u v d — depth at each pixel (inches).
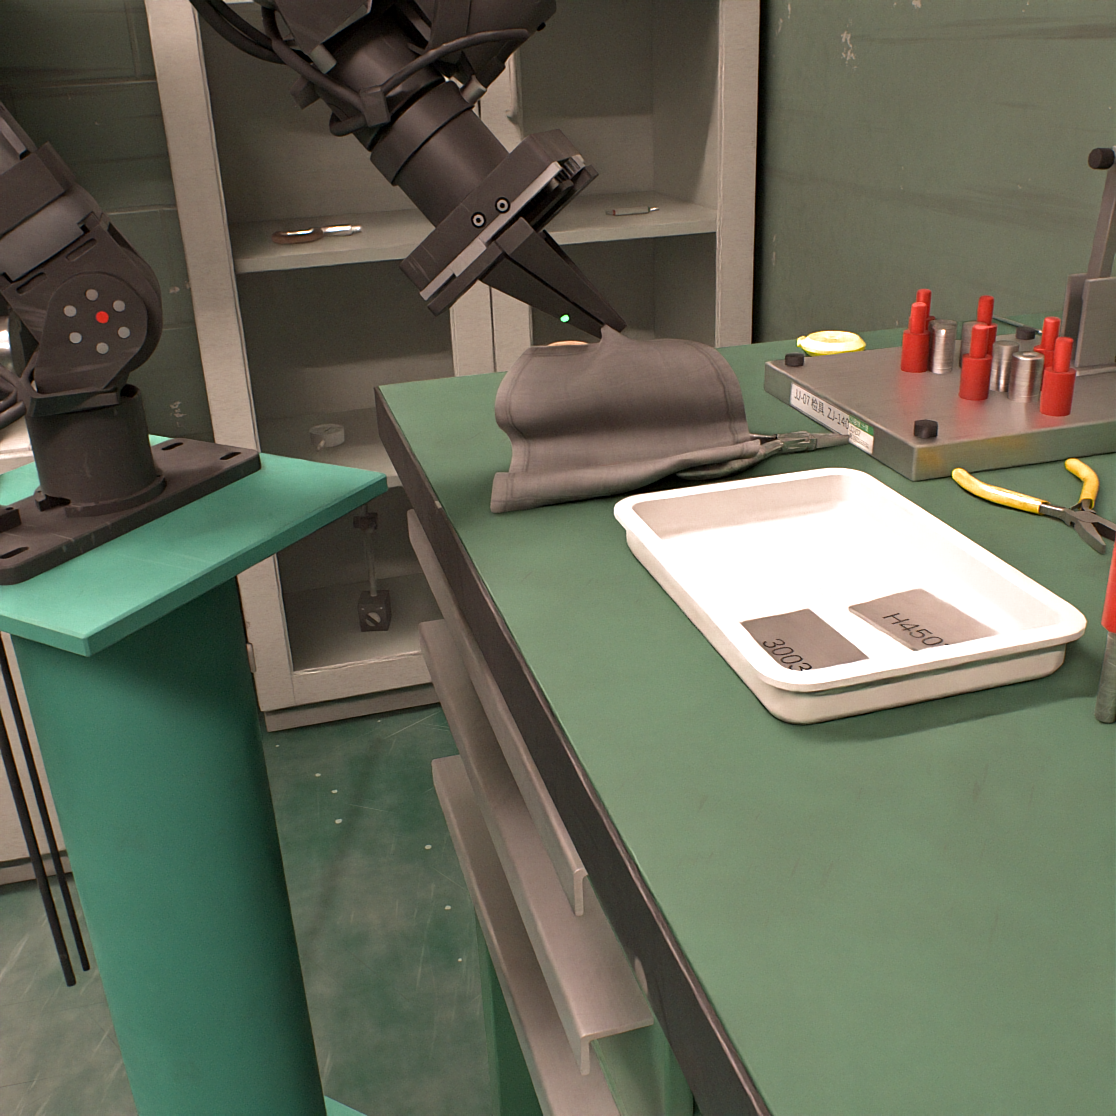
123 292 23.10
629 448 28.41
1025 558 22.53
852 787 16.05
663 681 18.83
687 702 18.23
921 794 15.84
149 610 21.80
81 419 24.05
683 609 20.67
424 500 28.10
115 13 71.91
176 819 26.79
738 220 70.53
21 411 23.07
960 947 13.20
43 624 21.08
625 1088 23.25
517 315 69.03
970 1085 11.47
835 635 19.52
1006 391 29.49
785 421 30.74
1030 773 16.17
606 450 28.51
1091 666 18.74
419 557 31.65
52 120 73.21
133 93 73.90
